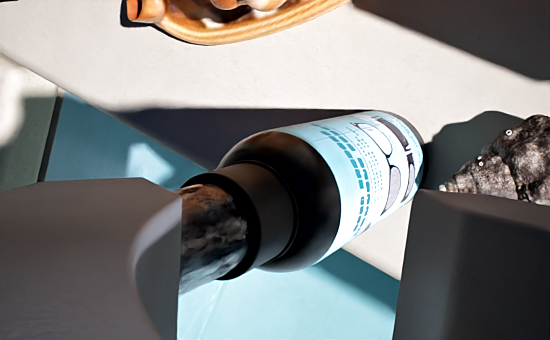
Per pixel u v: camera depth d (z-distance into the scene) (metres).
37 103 0.367
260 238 0.139
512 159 0.195
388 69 0.241
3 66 0.352
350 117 0.210
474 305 0.068
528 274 0.060
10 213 0.054
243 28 0.259
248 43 0.270
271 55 0.265
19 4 0.334
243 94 0.274
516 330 0.062
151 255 0.051
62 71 0.325
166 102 0.295
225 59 0.276
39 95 0.366
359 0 0.243
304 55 0.258
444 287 0.074
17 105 0.356
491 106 0.225
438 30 0.230
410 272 0.093
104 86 0.313
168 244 0.059
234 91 0.276
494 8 0.220
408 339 0.091
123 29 0.302
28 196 0.066
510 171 0.196
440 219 0.079
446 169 0.236
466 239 0.069
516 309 0.062
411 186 0.220
